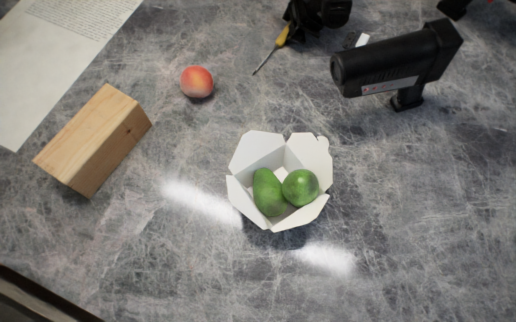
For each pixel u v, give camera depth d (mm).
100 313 608
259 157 637
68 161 614
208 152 717
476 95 759
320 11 731
